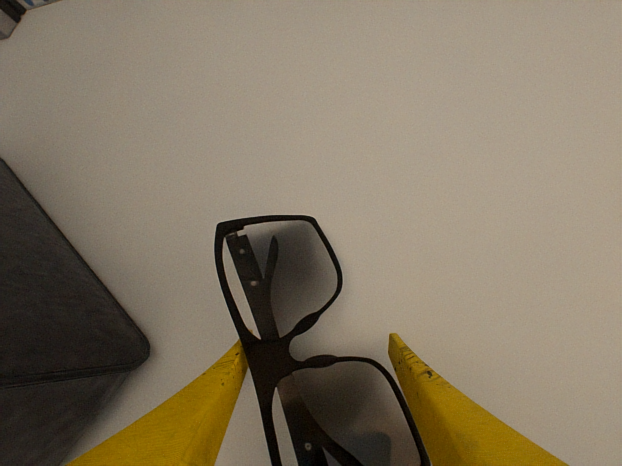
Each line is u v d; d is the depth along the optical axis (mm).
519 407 104
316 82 187
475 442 61
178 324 157
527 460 56
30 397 97
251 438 127
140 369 154
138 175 207
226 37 232
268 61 207
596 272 111
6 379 86
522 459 56
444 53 165
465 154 142
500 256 122
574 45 144
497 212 128
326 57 192
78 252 199
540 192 126
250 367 99
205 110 210
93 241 198
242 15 236
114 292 177
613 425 96
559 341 107
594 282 110
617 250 111
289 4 222
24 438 104
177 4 273
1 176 217
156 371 151
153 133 218
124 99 245
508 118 141
